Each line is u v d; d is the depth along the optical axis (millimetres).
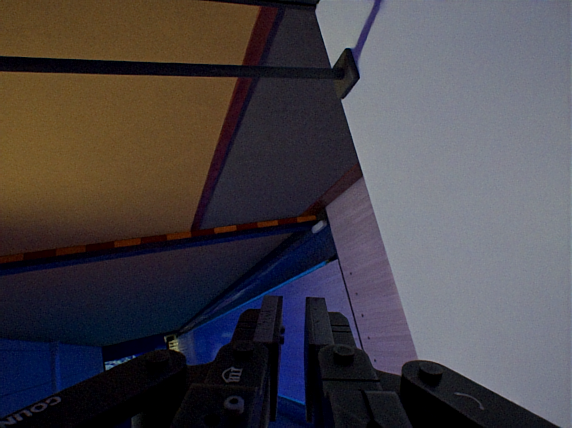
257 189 2003
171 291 4949
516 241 395
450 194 469
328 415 67
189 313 9464
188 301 6650
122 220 1980
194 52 948
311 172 1946
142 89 1036
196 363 11719
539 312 381
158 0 785
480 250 437
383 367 2210
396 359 2083
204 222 2351
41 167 1301
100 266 2807
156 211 1969
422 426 78
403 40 514
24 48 824
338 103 1347
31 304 3585
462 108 438
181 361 84
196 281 4621
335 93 1280
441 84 462
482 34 404
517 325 405
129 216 1948
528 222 381
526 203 380
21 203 1527
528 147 372
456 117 447
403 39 514
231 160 1591
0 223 1666
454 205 465
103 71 500
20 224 1726
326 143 1648
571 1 324
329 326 106
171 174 1587
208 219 2311
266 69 583
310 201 2448
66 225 1866
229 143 1444
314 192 2284
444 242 487
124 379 77
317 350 96
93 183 1503
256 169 1744
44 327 5439
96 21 800
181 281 4353
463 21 424
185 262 3382
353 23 615
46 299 3523
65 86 960
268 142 1511
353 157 1881
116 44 869
